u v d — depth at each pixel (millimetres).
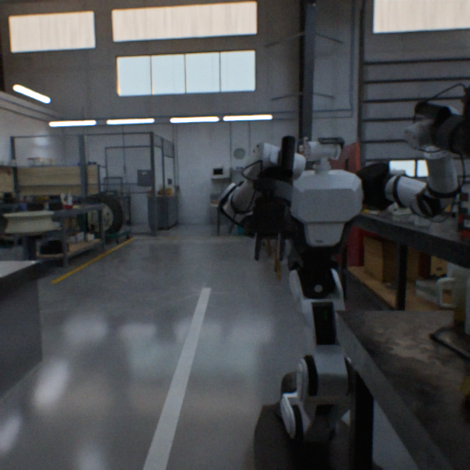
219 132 11800
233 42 11466
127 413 2210
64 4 11757
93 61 11878
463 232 1915
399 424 692
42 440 1992
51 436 2022
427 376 743
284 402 1713
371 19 11074
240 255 6799
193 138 11887
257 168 963
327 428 1522
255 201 937
